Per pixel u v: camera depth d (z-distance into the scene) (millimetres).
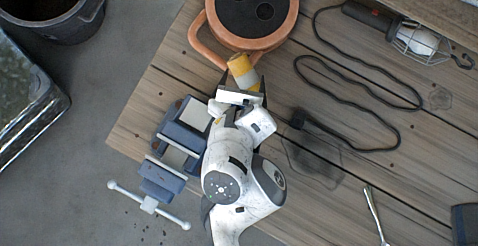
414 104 1844
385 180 1814
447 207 1805
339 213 1803
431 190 1811
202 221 1533
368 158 1820
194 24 1811
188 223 1747
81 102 2709
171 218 1745
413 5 1416
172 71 1848
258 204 1474
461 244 1786
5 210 2659
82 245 2643
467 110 1836
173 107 1820
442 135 1828
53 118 2670
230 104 1613
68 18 2323
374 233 1797
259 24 1782
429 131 1829
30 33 2741
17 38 2739
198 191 1810
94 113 2703
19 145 2613
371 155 1821
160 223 2653
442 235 1796
